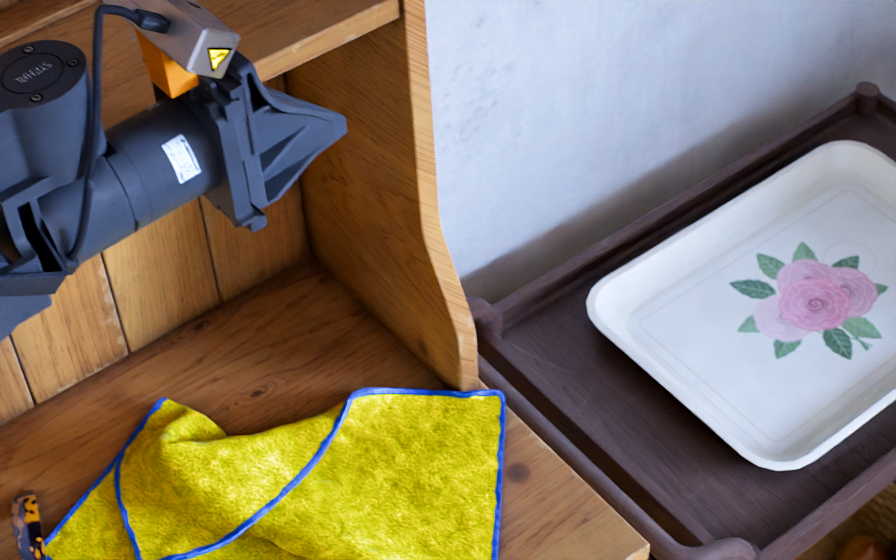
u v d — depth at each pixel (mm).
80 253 794
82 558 1154
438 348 1236
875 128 1729
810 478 1387
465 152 1490
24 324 1210
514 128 1515
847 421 1421
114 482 1205
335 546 1129
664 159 1710
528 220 1616
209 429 1223
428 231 1160
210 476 1156
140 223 814
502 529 1162
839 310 1528
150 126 811
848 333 1505
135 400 1271
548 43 1473
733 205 1605
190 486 1158
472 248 1584
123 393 1277
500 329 1517
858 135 1721
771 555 1304
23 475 1219
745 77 1719
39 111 727
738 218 1610
